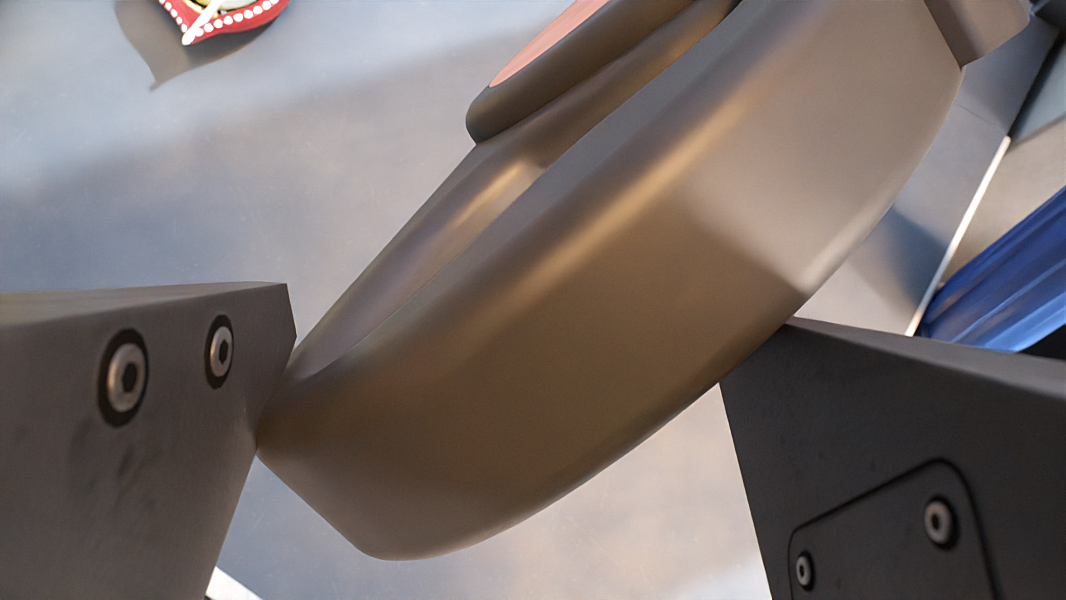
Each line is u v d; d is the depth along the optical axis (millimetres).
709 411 366
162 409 70
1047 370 58
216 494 85
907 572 60
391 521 94
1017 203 457
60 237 366
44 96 383
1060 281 305
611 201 80
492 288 81
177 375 73
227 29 378
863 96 88
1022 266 317
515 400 84
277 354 106
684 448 361
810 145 85
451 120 395
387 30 406
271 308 102
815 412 79
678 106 83
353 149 388
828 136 86
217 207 375
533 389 84
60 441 54
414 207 382
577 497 352
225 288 90
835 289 387
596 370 84
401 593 336
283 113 390
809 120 85
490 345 82
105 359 59
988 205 473
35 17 394
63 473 55
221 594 331
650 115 86
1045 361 64
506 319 81
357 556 339
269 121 388
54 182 372
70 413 55
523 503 89
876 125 89
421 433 86
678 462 359
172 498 74
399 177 386
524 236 82
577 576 343
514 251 82
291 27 403
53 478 53
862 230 89
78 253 364
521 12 415
